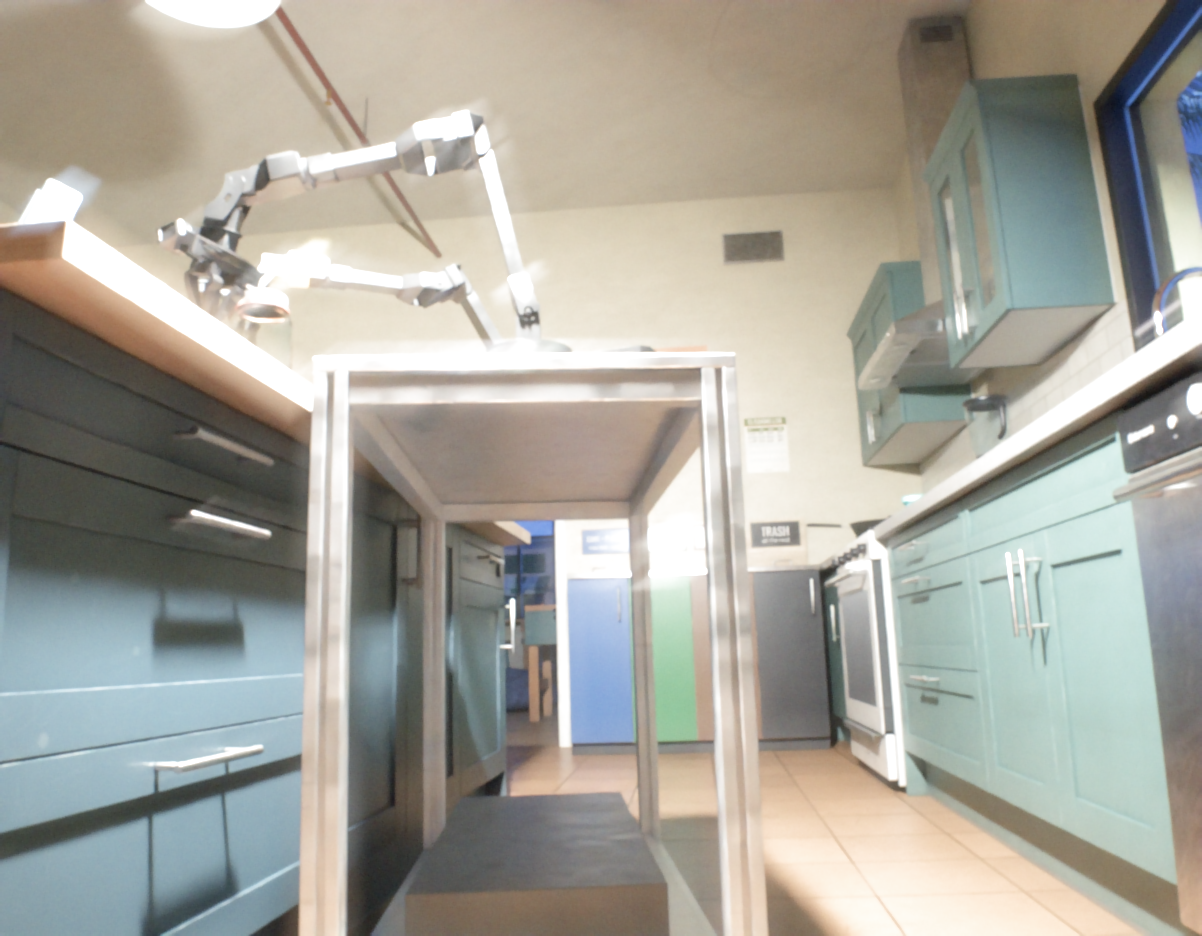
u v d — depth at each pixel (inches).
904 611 117.20
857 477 198.53
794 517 197.12
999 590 80.01
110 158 186.60
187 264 224.77
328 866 35.79
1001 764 81.02
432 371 40.51
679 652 176.88
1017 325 110.62
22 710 31.90
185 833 42.39
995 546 79.70
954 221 123.00
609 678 177.17
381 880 74.33
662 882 41.72
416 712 79.32
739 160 197.49
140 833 38.88
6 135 175.97
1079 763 63.90
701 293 210.28
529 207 215.88
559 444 55.80
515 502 77.22
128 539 39.46
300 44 139.08
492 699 109.04
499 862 46.61
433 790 71.94
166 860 40.67
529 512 76.79
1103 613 59.33
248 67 159.54
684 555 197.76
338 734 36.85
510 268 50.64
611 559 199.10
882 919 66.09
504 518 76.55
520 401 40.33
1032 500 71.26
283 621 54.40
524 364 40.55
